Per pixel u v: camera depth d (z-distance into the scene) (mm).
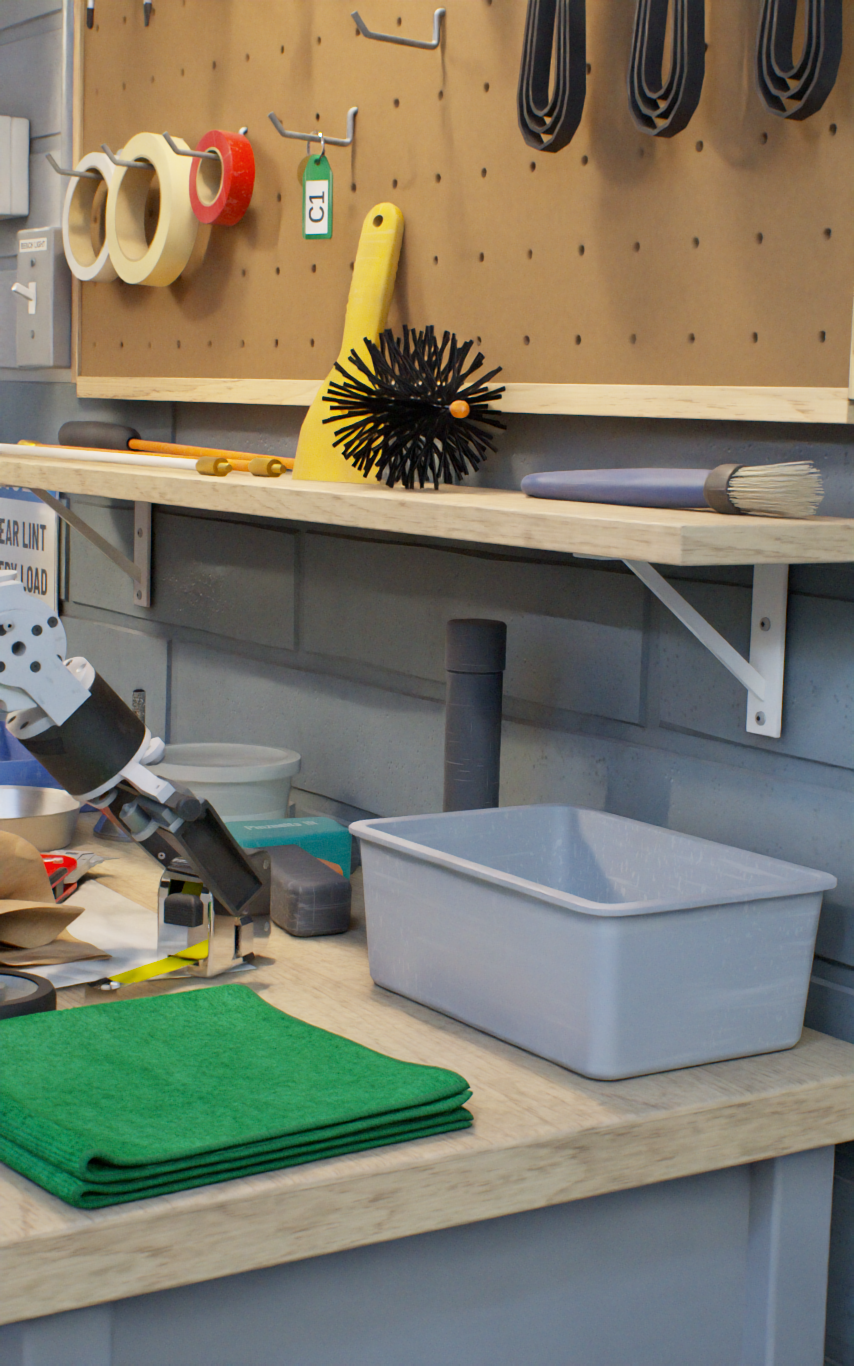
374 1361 1004
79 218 1798
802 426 1174
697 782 1253
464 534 1168
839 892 1161
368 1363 1002
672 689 1269
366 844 1219
